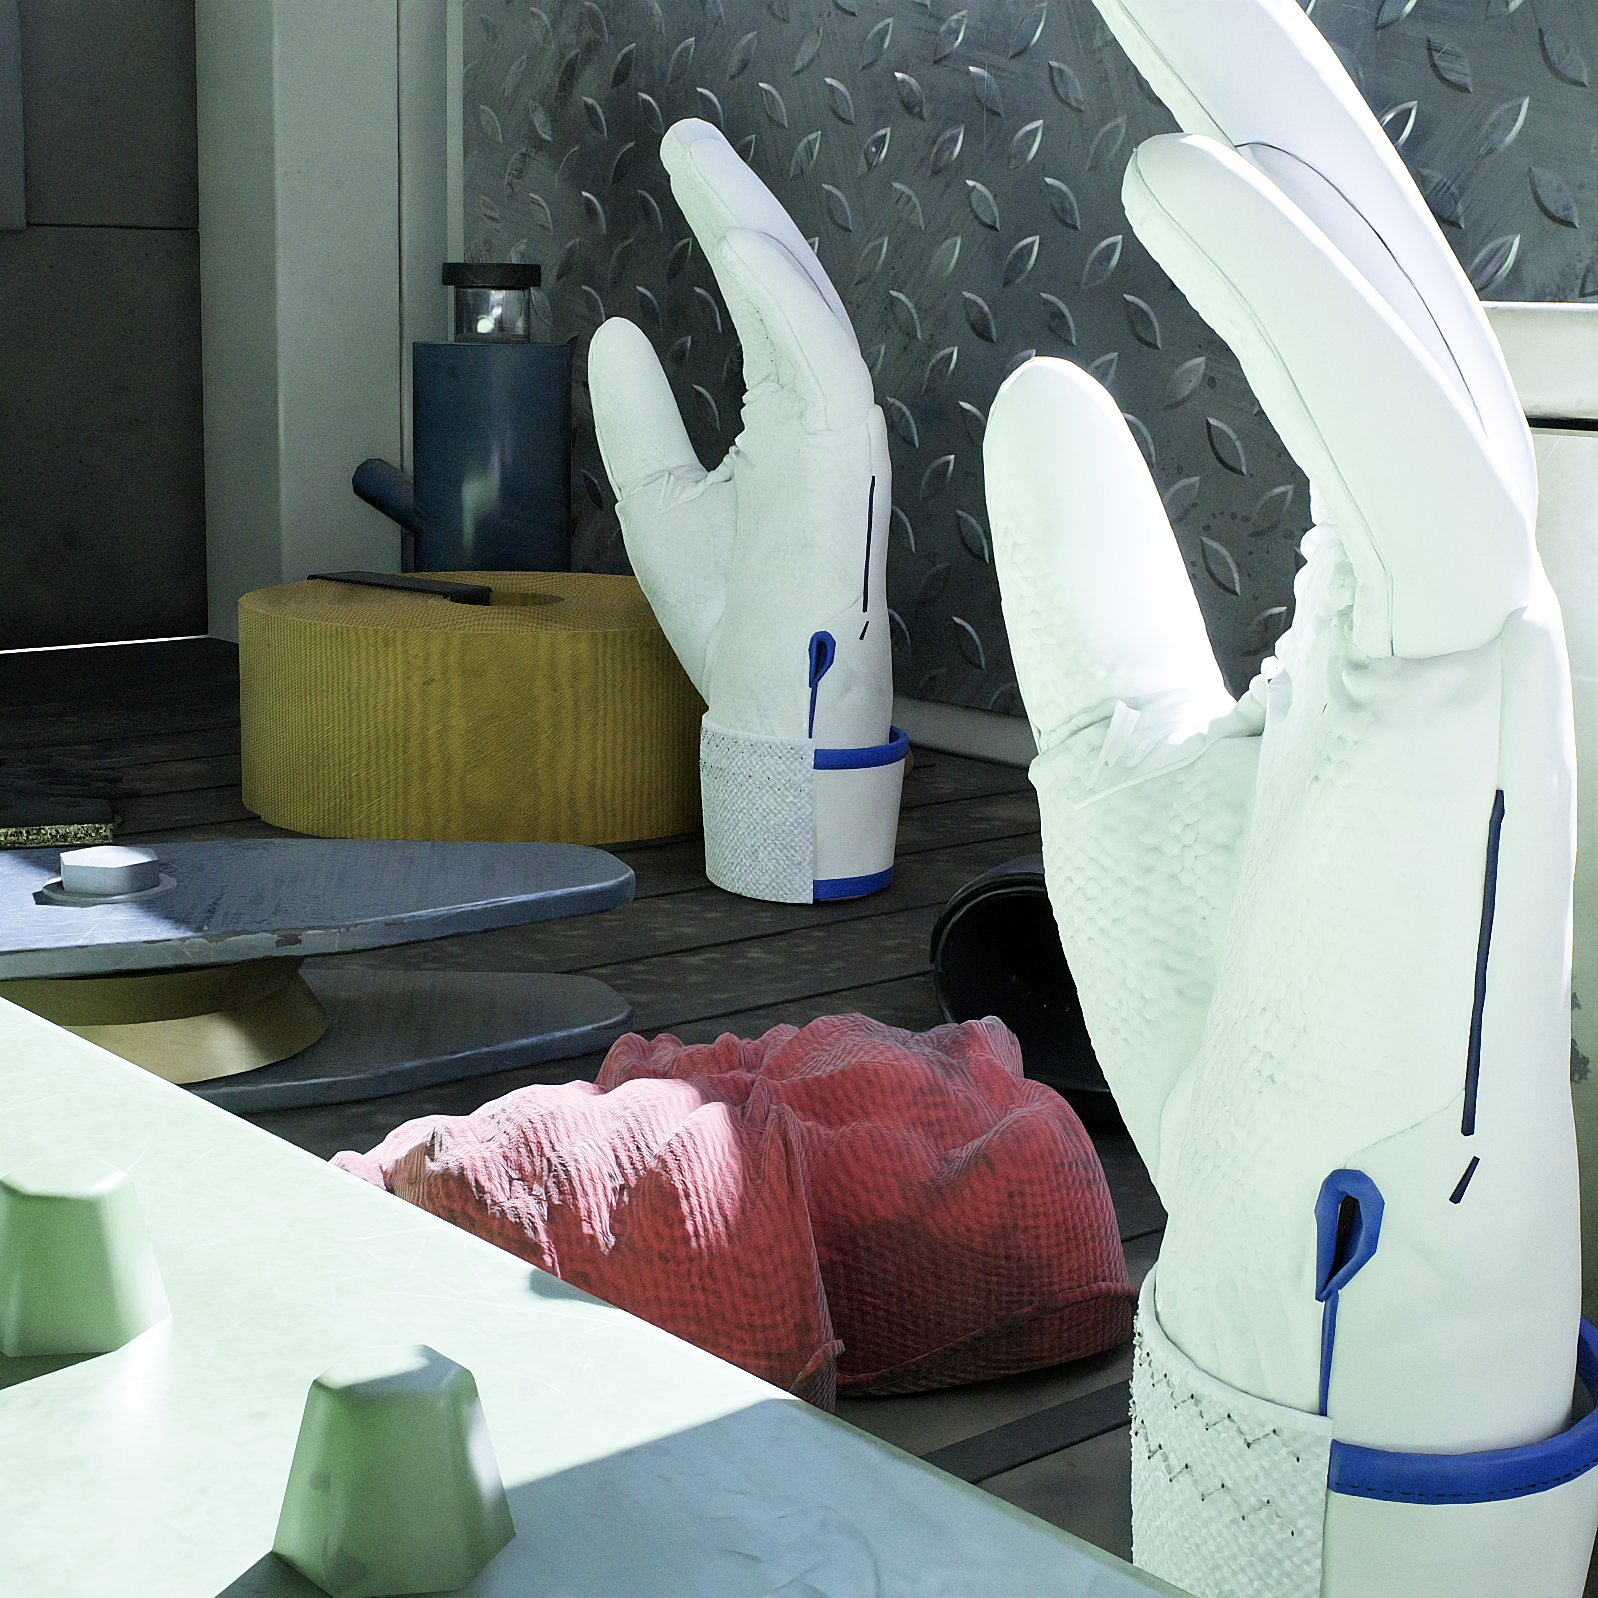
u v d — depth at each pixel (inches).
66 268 51.90
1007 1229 17.63
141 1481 9.61
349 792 34.99
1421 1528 12.54
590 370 33.08
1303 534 36.53
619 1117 17.43
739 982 28.35
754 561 31.81
